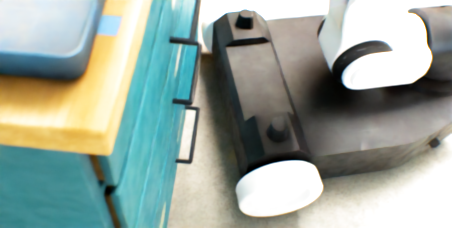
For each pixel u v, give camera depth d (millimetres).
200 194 1152
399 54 1011
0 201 439
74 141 320
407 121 1116
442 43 1054
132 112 473
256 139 1015
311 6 1584
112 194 460
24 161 365
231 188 1167
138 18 376
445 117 1130
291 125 1034
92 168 397
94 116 315
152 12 528
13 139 325
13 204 443
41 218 468
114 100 326
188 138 1244
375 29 982
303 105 1123
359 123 1103
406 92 1168
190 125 1269
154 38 586
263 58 1174
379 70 1024
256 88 1115
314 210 1148
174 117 896
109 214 483
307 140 1064
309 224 1126
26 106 316
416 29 1052
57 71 316
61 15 364
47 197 422
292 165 991
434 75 1136
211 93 1339
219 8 1276
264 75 1141
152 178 679
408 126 1107
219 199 1148
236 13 1232
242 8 1265
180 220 1110
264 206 1104
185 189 1157
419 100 1156
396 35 1097
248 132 1038
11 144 331
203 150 1226
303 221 1130
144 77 548
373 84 1067
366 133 1087
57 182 393
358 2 891
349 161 1097
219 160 1211
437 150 1277
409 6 1616
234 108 1094
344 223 1134
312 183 1005
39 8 367
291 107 1089
